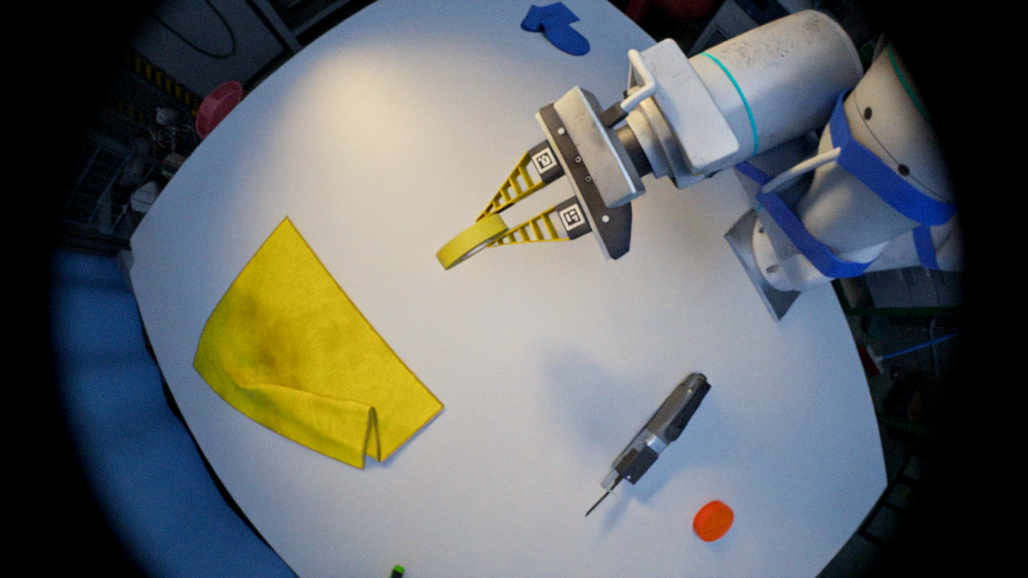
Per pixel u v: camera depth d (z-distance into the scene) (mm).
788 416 463
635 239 476
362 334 461
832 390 466
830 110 144
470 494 453
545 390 463
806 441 460
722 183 484
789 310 474
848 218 145
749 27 859
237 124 482
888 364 1269
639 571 445
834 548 443
